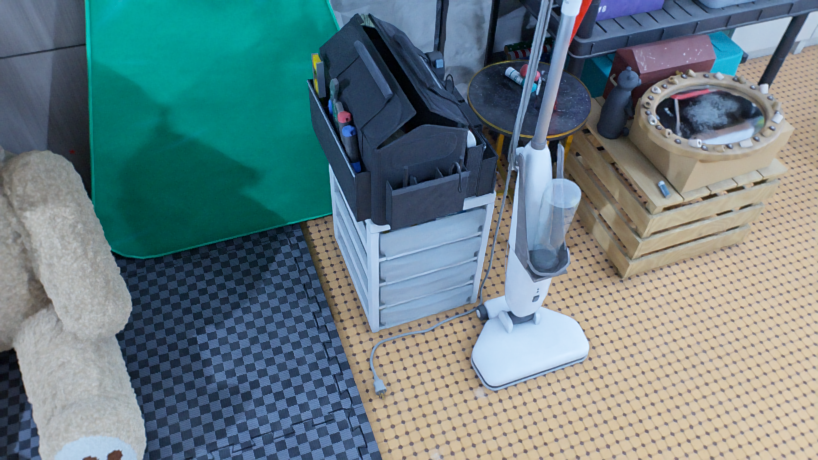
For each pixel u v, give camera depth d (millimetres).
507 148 2261
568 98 1742
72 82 1608
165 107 1632
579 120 1683
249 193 1884
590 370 1735
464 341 1781
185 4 1495
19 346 1534
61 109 1649
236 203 1890
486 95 1739
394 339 1778
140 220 1812
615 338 1803
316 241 1997
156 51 1538
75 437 1304
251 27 1582
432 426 1618
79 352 1481
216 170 1798
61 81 1596
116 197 1741
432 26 1893
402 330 1798
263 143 1797
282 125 1782
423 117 1555
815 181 2245
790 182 2238
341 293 1873
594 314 1854
